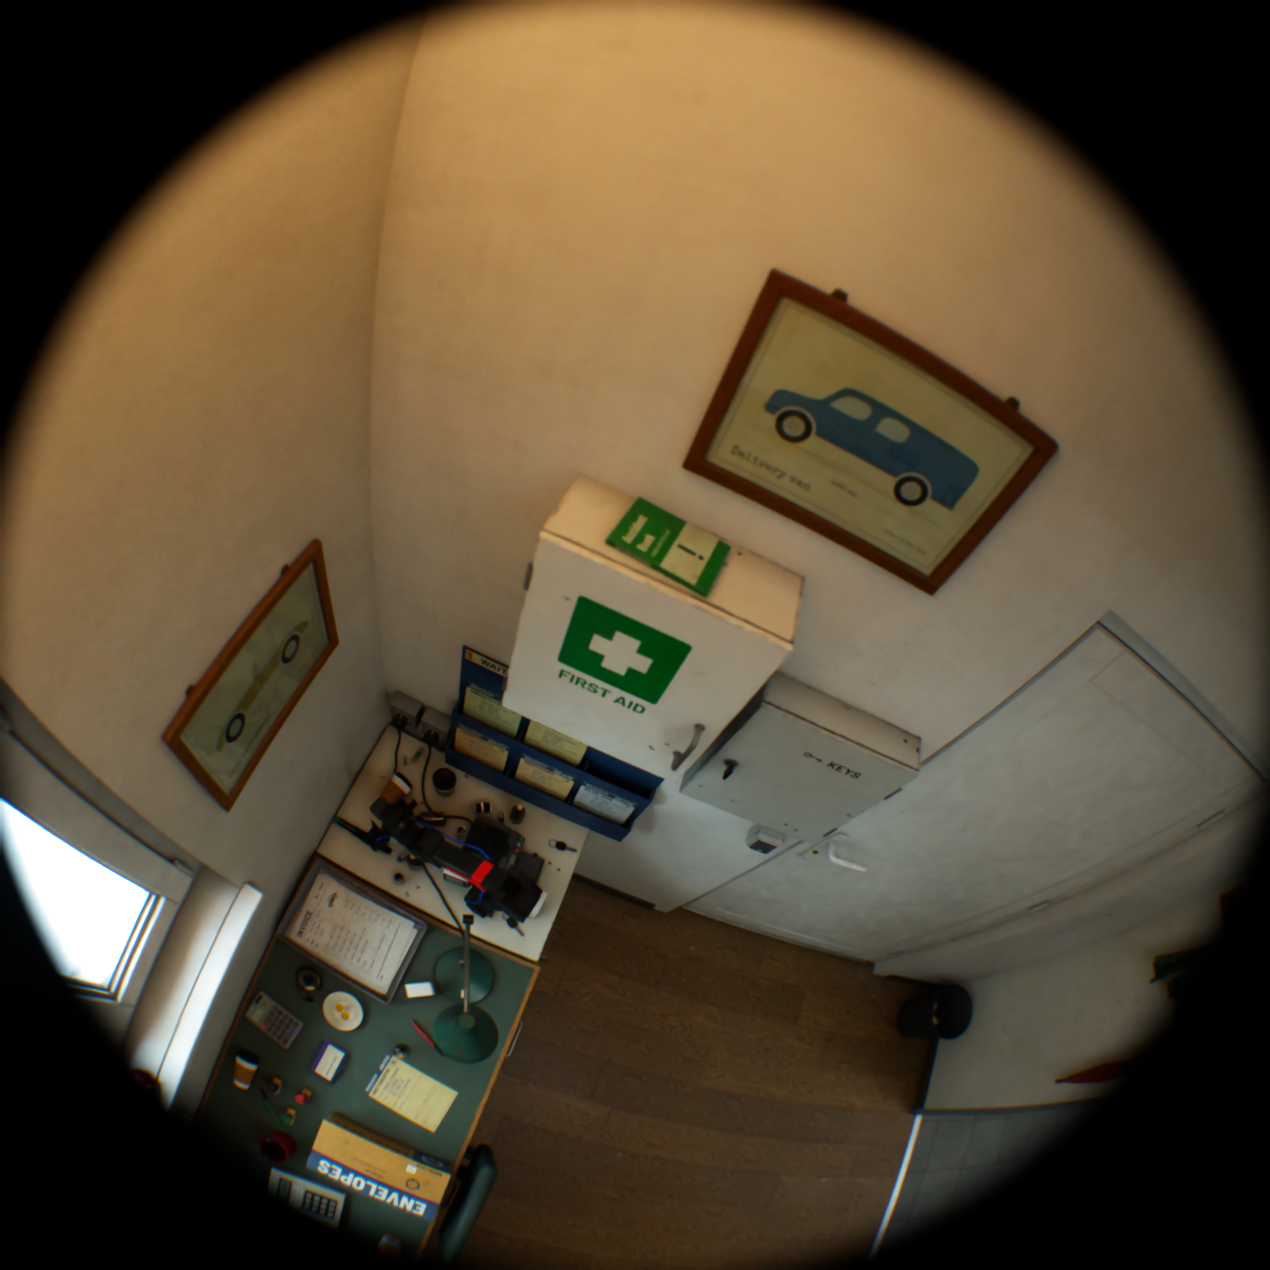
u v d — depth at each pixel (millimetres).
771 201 491
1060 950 1696
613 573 766
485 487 925
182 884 868
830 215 482
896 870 1597
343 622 1131
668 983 2139
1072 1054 1339
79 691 431
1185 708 796
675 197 518
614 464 821
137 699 549
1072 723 950
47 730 460
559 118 466
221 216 351
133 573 480
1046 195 359
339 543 977
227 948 901
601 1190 1520
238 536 668
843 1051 2091
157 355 381
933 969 2129
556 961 2081
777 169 460
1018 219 397
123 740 534
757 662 804
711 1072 1938
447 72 425
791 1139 1791
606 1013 2003
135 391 375
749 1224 1496
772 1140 1779
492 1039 979
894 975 2300
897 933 2015
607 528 796
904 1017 2173
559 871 1596
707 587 772
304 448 736
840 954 2380
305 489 789
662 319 639
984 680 882
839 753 1002
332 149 423
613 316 653
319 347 646
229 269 410
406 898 1419
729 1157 1704
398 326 734
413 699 1550
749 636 773
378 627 1337
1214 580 559
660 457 790
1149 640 687
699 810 1508
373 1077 1094
